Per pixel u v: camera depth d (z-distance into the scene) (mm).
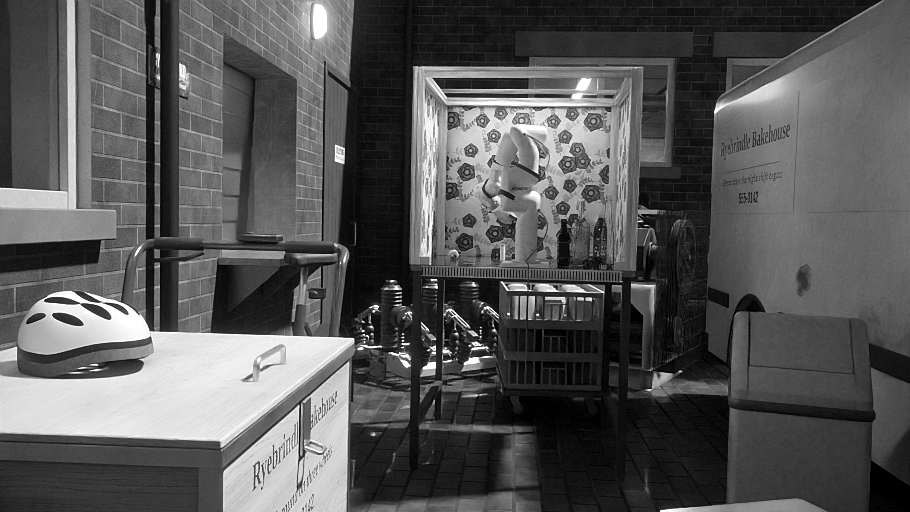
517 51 6563
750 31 6436
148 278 2847
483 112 4248
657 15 6481
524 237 3422
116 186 2602
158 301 2933
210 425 1083
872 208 2787
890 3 2736
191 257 2029
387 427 4139
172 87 2818
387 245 6732
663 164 6577
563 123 4207
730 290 4541
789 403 2140
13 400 1202
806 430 2129
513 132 3428
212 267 3450
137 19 2719
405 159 6593
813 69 3381
